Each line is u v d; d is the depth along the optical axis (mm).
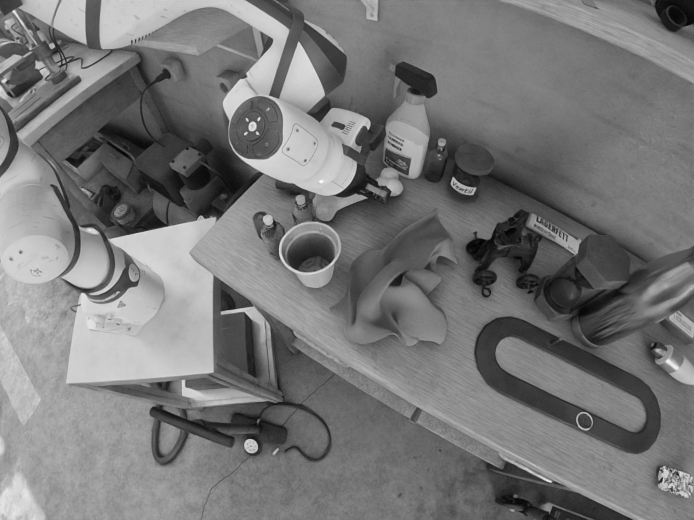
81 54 1126
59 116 890
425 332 459
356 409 1224
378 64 614
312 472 1108
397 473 1093
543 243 574
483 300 524
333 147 393
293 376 1297
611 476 363
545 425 416
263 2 276
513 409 434
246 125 315
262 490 1074
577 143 488
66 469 1072
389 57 586
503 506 914
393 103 677
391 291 488
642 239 528
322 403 1240
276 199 646
